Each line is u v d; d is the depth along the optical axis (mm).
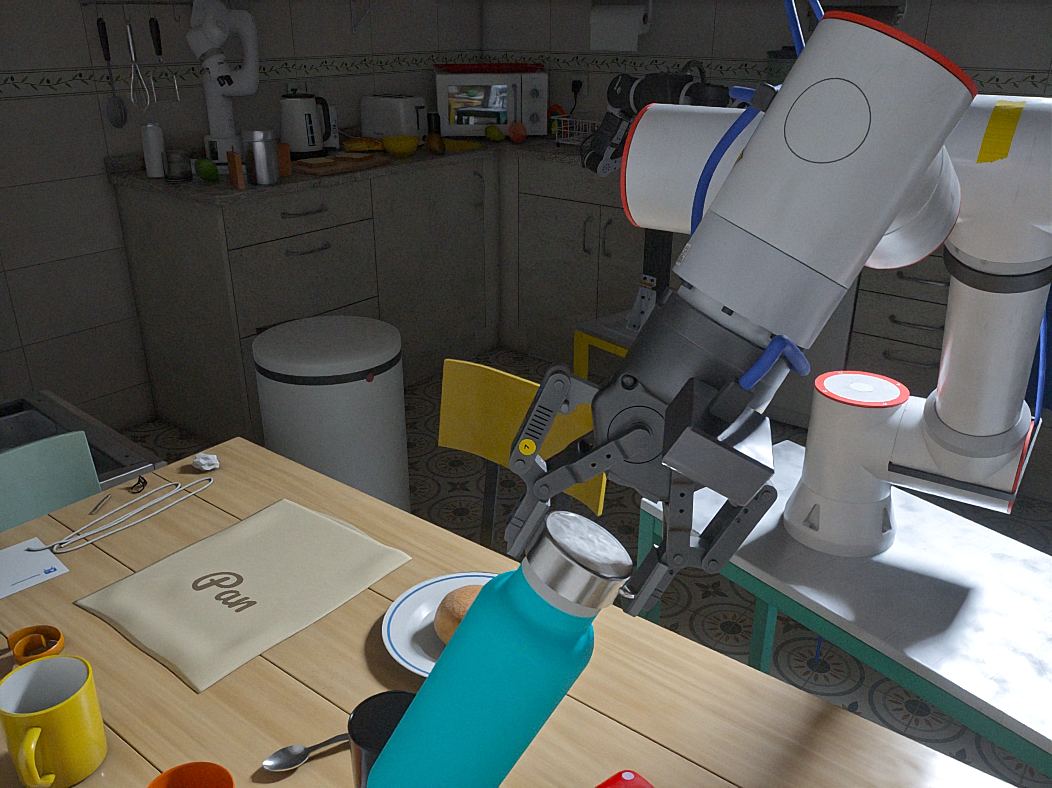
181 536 1210
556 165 3456
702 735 883
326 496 1311
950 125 399
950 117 395
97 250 2998
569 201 3473
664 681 954
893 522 1196
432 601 1062
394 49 3788
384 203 3189
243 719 900
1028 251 813
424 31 3895
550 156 3412
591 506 1463
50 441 1324
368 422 2064
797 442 3169
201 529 1227
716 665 977
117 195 2993
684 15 3548
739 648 2147
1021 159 762
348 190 3045
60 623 1039
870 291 2867
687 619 2249
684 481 460
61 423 1866
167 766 844
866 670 2078
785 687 946
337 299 3129
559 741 875
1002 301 874
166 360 3147
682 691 940
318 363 1969
